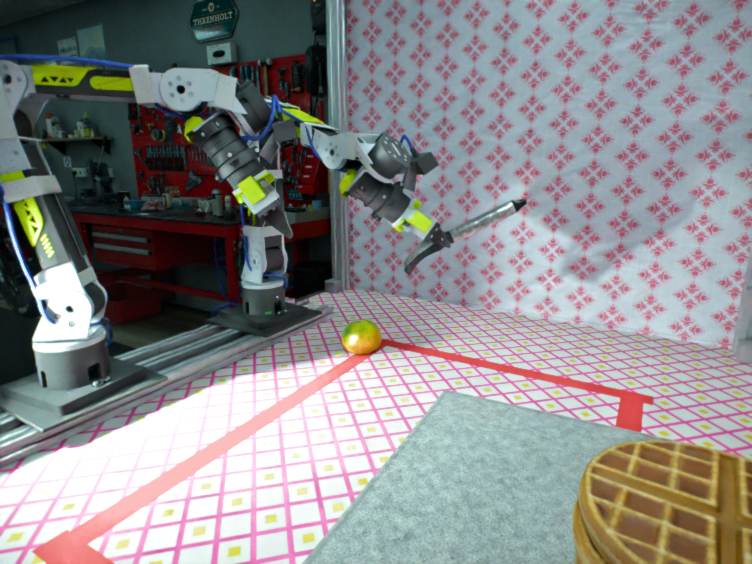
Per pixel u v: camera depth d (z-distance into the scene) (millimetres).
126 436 667
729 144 918
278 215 700
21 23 4591
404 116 1257
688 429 684
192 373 838
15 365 2963
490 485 558
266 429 684
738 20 874
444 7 1145
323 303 1307
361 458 616
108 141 4283
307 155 3080
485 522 500
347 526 495
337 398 775
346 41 1300
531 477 572
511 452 622
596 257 1083
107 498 543
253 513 519
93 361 711
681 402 761
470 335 1061
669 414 725
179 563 454
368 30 1259
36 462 609
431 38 1176
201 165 3720
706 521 300
